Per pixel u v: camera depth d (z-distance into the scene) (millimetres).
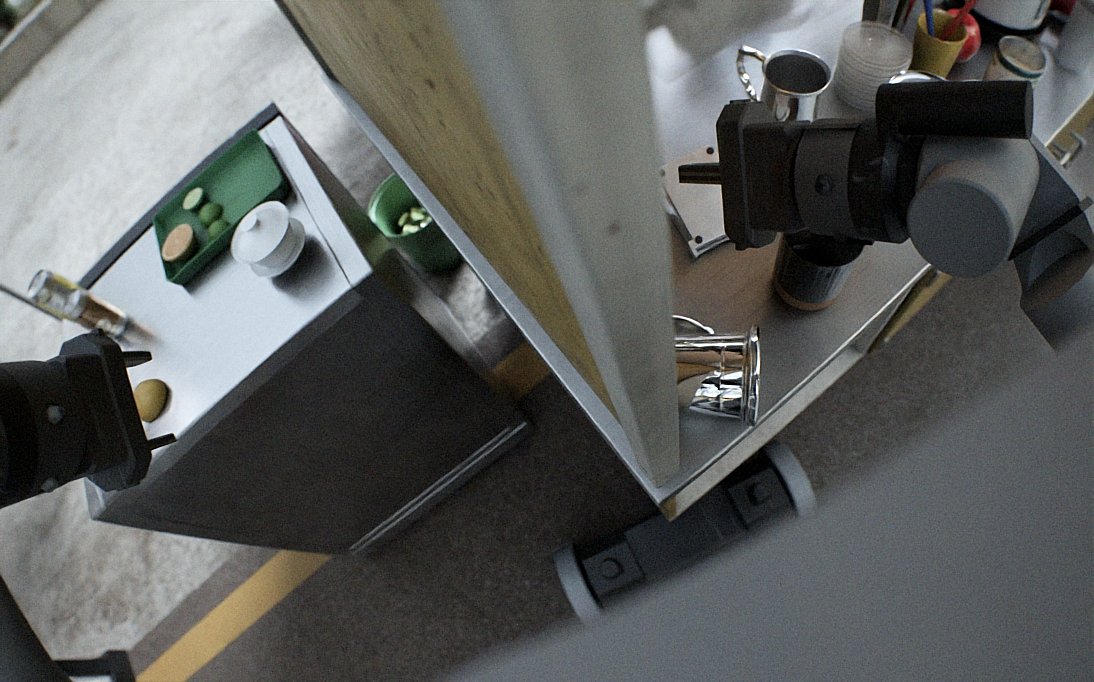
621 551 1146
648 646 65
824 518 70
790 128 373
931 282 795
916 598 50
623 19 97
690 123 726
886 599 53
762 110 410
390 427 1030
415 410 1039
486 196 332
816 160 345
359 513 1224
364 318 767
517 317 676
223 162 854
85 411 305
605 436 601
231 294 754
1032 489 53
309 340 726
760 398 577
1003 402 69
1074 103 606
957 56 646
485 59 104
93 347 340
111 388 344
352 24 316
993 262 262
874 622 51
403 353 885
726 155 418
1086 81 613
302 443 892
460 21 99
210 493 828
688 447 576
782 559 67
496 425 1313
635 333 218
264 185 819
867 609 53
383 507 1278
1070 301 259
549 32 91
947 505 59
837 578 59
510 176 231
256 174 835
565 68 99
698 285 638
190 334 748
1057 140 751
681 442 580
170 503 778
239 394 712
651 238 169
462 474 1409
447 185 497
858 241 380
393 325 818
